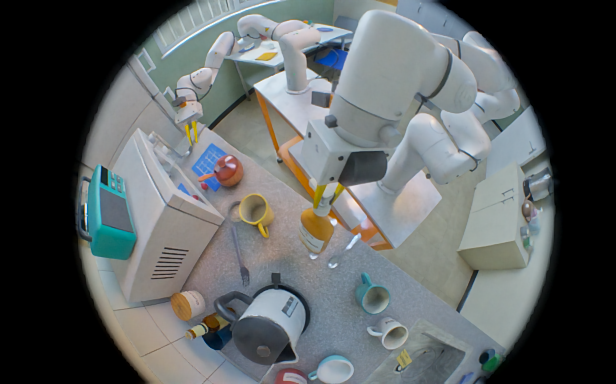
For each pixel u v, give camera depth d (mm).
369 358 426
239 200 549
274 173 1556
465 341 404
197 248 455
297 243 520
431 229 1442
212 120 1620
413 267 1364
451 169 290
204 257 504
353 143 176
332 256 511
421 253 1391
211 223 466
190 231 387
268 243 519
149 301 345
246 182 564
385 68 99
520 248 594
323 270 502
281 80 736
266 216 455
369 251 514
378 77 108
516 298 526
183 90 401
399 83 107
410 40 71
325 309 474
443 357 500
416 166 416
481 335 397
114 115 316
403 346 430
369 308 431
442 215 1474
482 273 1165
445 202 1506
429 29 784
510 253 706
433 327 439
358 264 505
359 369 415
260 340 255
